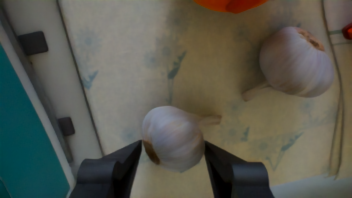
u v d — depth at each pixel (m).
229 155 0.188
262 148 0.266
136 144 0.209
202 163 0.264
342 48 0.239
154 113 0.214
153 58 0.226
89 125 0.260
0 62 0.196
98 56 0.221
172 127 0.190
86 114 0.256
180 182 0.268
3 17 0.211
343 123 0.265
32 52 0.229
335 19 0.230
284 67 0.189
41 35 0.226
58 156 0.237
